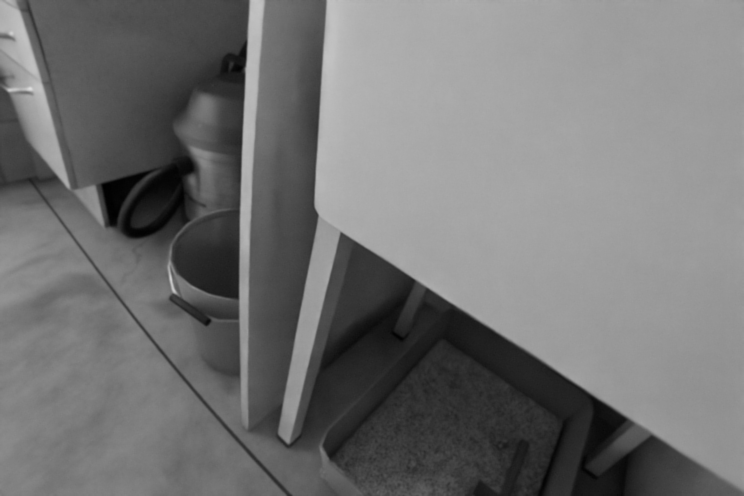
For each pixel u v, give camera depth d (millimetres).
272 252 468
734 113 148
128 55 881
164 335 827
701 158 161
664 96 161
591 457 726
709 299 181
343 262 420
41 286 859
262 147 366
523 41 190
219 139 842
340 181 326
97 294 877
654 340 207
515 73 200
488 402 790
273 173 398
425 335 821
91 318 819
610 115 178
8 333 744
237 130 854
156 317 862
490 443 712
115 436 632
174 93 1031
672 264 186
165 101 1023
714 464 213
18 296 822
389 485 618
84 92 847
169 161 1134
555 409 792
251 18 298
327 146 320
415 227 294
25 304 809
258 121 345
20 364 697
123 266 969
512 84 203
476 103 222
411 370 847
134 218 1138
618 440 663
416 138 260
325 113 307
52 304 825
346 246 404
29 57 764
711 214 167
